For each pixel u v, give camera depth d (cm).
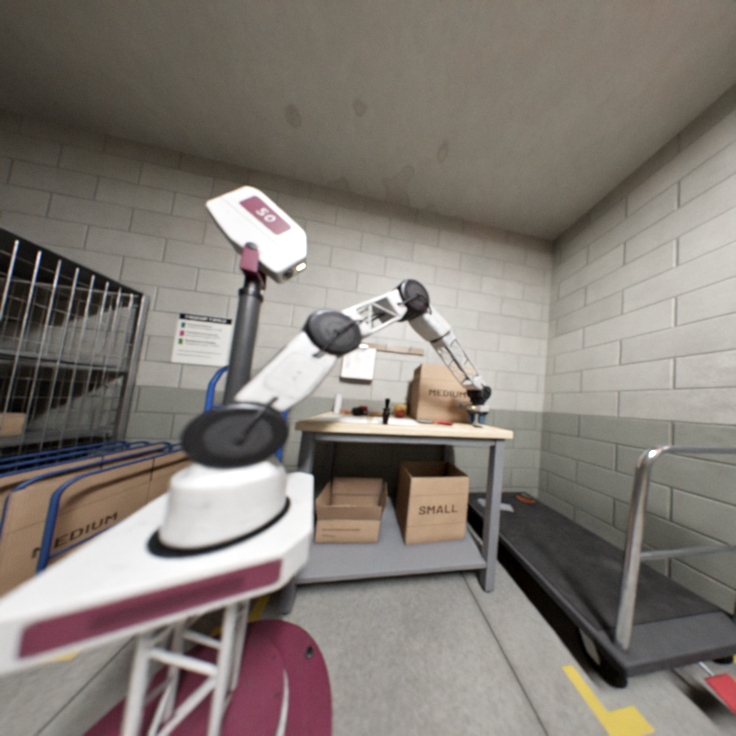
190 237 119.6
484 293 152.7
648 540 93.3
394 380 137.8
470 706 49.2
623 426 107.0
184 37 81.0
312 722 43.2
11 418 83.0
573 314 141.6
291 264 55.7
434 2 70.7
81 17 78.1
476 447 146.5
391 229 141.7
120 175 114.7
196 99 98.2
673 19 70.9
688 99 88.3
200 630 61.1
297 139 111.0
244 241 50.8
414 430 74.6
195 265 119.5
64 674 50.1
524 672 56.3
